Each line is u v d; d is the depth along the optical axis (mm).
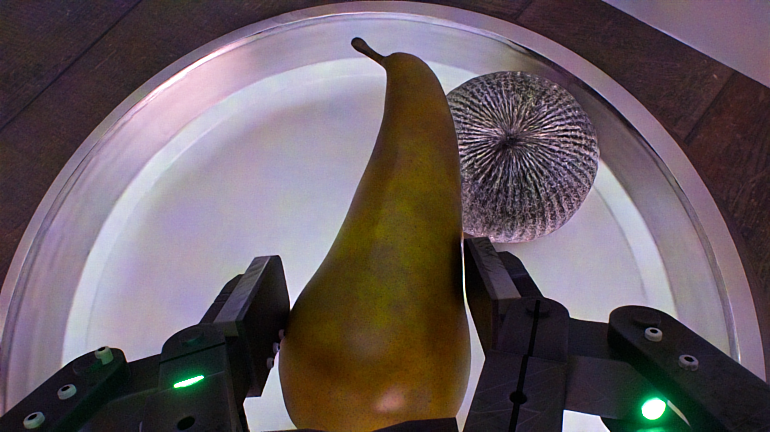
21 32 319
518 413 59
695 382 68
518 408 60
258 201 253
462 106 214
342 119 262
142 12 312
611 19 271
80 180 239
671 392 70
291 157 258
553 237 229
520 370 66
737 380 67
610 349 84
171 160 267
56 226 234
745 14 226
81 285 250
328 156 256
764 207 230
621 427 84
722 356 72
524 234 200
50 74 305
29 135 292
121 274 249
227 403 66
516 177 200
